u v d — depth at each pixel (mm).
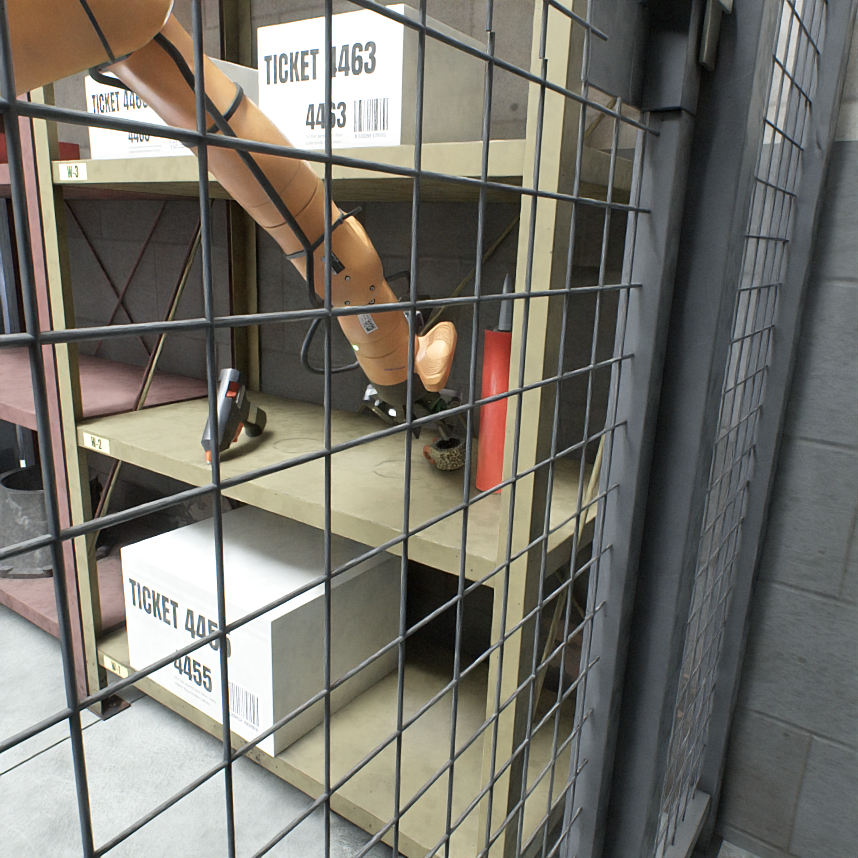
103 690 198
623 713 627
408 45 770
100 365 1685
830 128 795
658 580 584
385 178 727
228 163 579
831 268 863
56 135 1088
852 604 922
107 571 1557
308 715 1073
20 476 1665
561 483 987
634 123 440
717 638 980
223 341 1526
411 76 784
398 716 334
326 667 281
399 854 1040
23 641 1531
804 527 937
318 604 1044
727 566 899
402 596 318
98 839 1045
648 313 506
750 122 492
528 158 630
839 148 835
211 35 1373
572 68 603
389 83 780
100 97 1031
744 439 837
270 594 1039
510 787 788
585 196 871
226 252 1467
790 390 909
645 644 602
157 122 967
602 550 543
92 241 1729
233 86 575
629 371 522
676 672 626
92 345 1817
